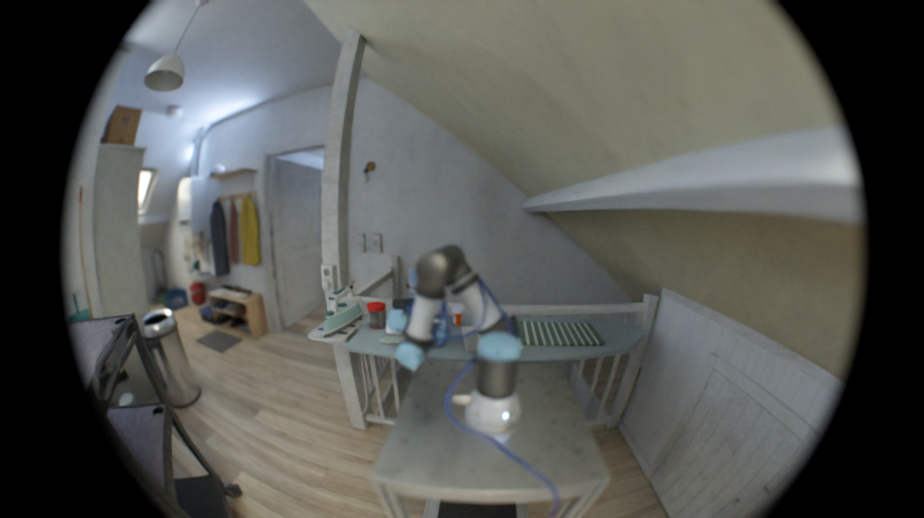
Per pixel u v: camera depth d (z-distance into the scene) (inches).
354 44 39.10
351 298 43.05
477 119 49.10
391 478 12.99
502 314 22.76
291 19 35.85
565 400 22.39
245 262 88.21
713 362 26.25
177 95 41.24
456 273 23.71
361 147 82.08
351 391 50.03
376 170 83.08
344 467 38.54
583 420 19.02
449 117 62.49
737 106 7.20
